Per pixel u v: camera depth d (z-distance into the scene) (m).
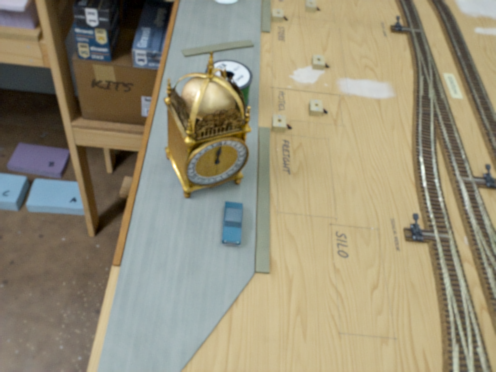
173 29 0.817
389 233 0.607
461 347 0.518
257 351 0.494
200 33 0.818
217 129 0.544
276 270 0.555
